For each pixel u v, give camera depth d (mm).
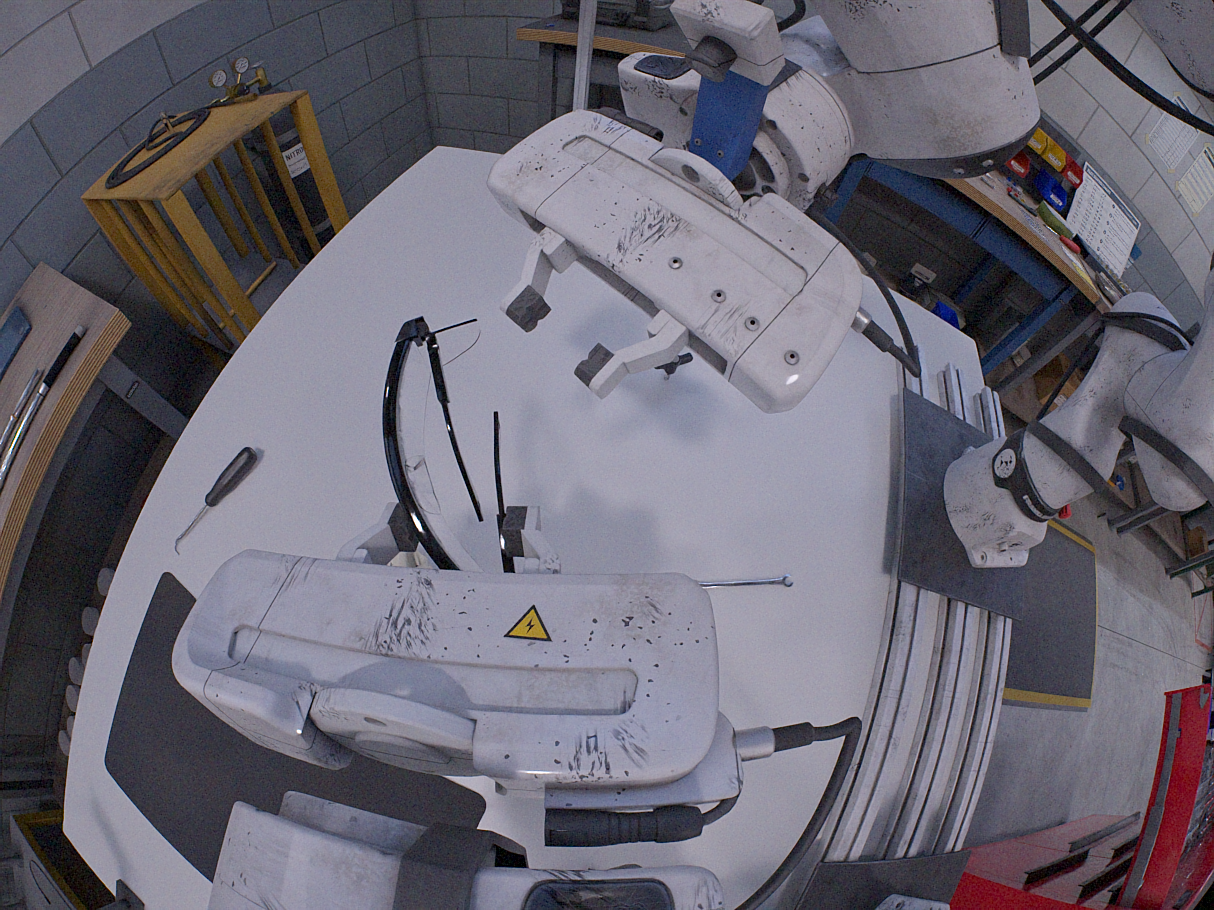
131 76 407
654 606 138
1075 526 1319
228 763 299
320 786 313
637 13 826
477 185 727
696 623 132
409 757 104
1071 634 1064
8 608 206
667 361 198
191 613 112
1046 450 311
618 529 474
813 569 468
